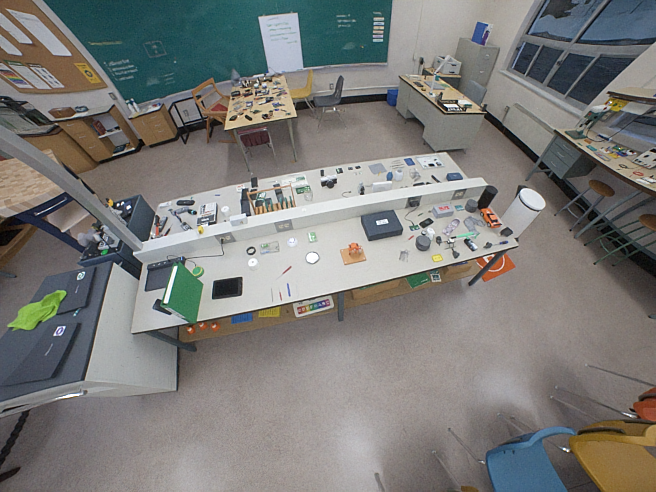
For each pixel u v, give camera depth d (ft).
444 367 6.054
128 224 5.154
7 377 2.971
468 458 4.738
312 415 5.519
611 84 7.324
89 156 11.649
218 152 11.798
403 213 5.787
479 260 7.847
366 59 12.253
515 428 4.508
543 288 7.187
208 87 11.507
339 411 5.564
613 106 6.916
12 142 2.550
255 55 10.819
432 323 6.753
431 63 12.991
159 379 4.857
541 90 9.739
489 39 11.284
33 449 4.920
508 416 5.182
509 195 9.719
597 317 6.461
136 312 4.454
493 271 7.594
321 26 10.301
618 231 7.827
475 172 10.560
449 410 5.434
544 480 3.448
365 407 5.601
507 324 6.598
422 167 6.744
